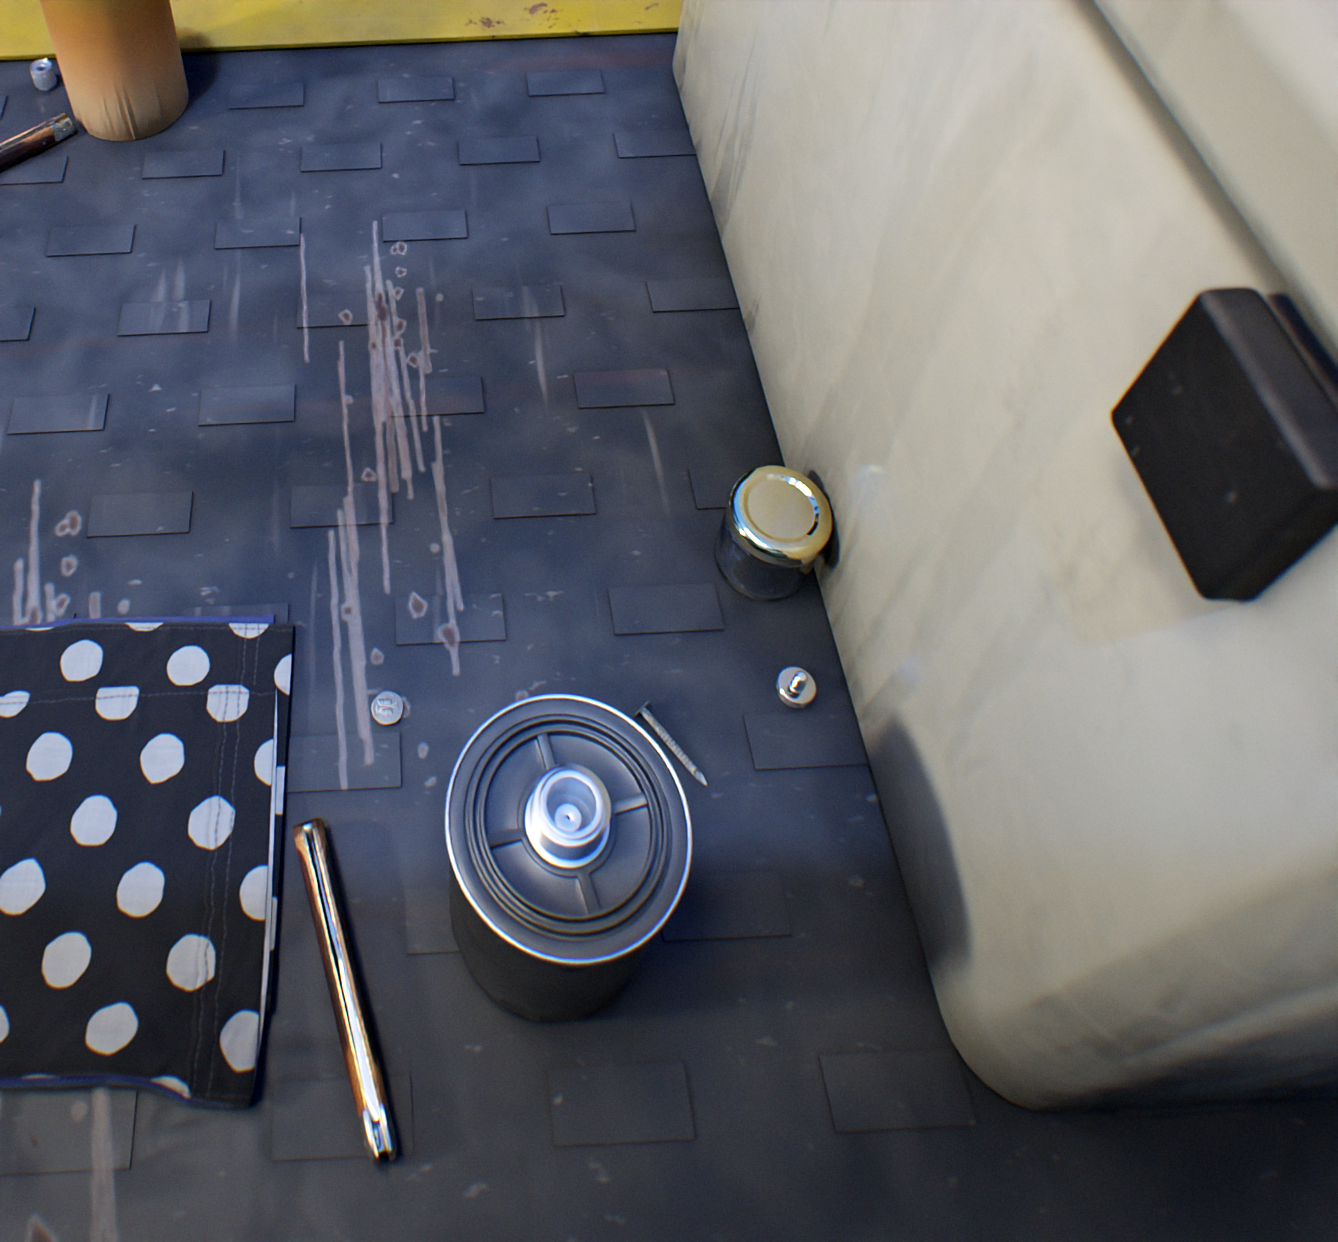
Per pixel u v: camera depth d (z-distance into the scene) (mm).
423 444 622
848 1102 433
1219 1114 429
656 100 795
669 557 577
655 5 853
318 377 652
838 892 479
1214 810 287
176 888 475
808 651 545
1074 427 340
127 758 509
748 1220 412
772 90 597
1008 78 368
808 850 490
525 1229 412
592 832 370
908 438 453
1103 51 331
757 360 641
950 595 423
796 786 506
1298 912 268
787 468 551
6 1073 429
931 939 452
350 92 807
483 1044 448
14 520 598
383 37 835
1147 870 315
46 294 695
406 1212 416
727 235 689
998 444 384
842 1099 433
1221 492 262
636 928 368
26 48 836
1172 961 312
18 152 760
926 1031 447
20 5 869
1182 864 300
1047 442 355
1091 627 336
